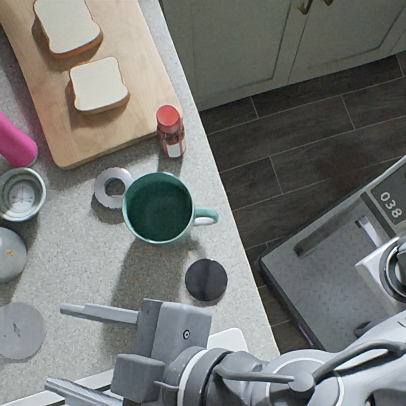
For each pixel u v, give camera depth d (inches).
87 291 24.65
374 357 8.72
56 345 24.53
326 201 60.69
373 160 60.93
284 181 60.81
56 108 24.39
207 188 24.90
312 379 8.25
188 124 25.06
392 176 31.09
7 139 21.42
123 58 24.51
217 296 24.44
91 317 14.10
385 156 60.96
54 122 24.35
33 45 24.55
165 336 11.51
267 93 61.36
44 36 24.58
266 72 52.00
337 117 61.20
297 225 60.54
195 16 37.94
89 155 24.27
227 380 9.76
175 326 11.37
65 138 24.31
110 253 24.74
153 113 24.36
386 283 31.67
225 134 61.09
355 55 53.87
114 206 24.41
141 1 25.39
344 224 41.10
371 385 8.30
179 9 36.11
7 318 24.51
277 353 24.50
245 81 52.71
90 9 24.64
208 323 12.55
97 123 24.35
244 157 60.96
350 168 60.88
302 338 59.88
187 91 25.14
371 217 52.95
